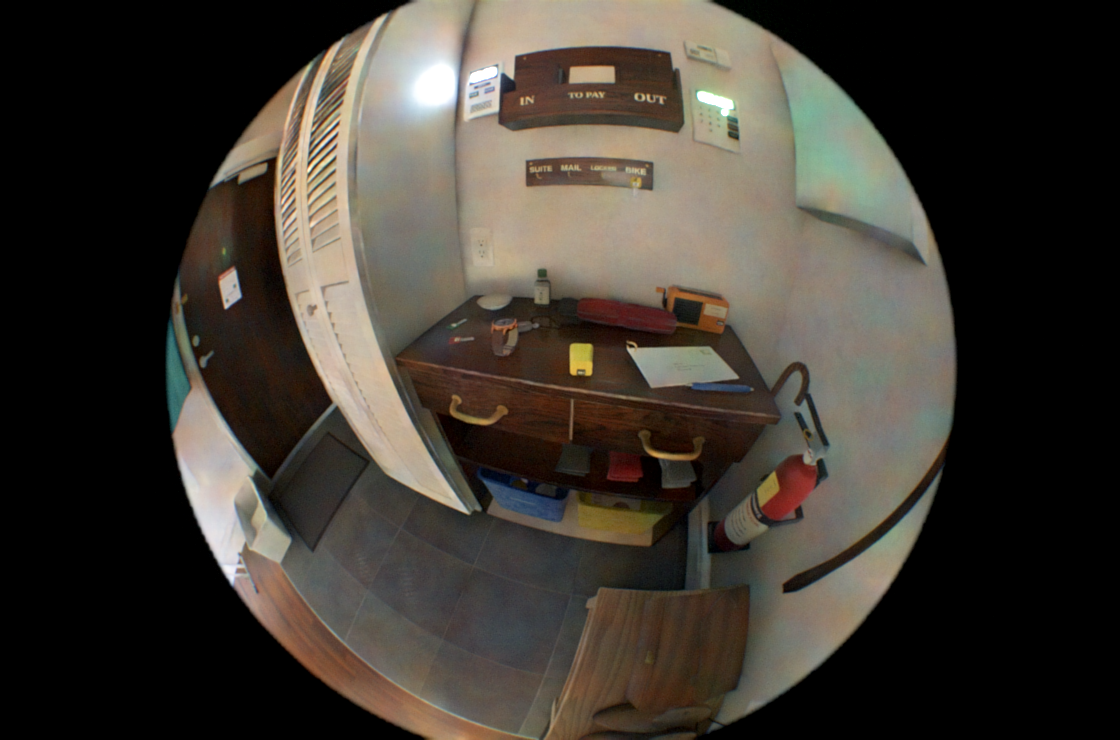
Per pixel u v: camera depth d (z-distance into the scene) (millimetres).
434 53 169
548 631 549
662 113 287
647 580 712
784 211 366
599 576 751
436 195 476
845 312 260
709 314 505
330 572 507
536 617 600
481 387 436
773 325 546
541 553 842
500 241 625
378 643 313
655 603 317
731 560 485
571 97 305
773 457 487
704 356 438
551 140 438
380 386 524
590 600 586
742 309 557
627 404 362
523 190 531
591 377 393
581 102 310
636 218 515
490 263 663
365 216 309
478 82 317
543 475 625
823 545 182
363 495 936
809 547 219
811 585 146
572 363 384
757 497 365
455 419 656
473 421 426
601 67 268
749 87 174
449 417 626
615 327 532
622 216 521
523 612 616
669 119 292
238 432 500
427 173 416
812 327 387
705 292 510
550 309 607
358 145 208
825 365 334
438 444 677
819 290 347
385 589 567
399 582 620
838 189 140
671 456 360
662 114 289
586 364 383
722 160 359
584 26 165
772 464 483
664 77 251
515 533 914
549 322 549
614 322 516
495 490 805
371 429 707
